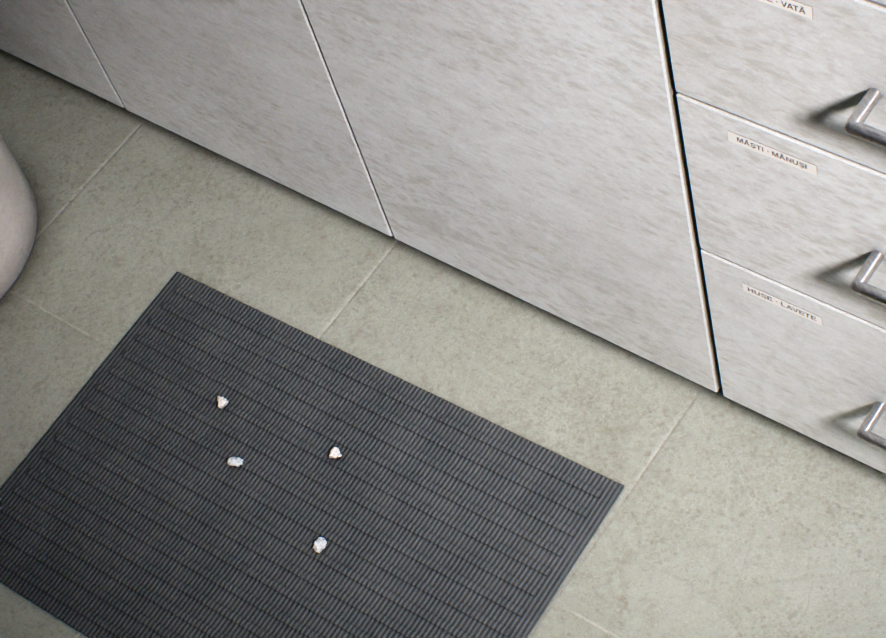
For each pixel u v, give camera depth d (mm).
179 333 1982
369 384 1891
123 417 1935
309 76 1689
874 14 1120
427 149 1657
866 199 1284
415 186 1736
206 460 1882
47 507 1888
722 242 1458
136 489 1879
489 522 1771
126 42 1898
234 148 1945
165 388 1945
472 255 1781
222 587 1791
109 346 1998
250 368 1935
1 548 1873
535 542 1747
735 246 1450
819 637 1638
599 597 1705
